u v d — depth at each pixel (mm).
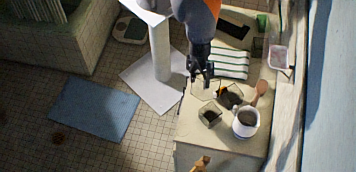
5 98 2624
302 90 1078
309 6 1240
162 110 2553
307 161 887
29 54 2649
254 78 1750
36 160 2364
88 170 2333
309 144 905
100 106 2572
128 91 2651
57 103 2585
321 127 824
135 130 2487
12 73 2747
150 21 1911
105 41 2875
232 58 1788
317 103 906
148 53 2816
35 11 2189
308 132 942
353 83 653
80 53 2469
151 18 1923
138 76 2704
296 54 1314
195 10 1131
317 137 841
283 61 1306
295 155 1007
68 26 2308
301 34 1276
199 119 1636
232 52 1805
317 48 1015
